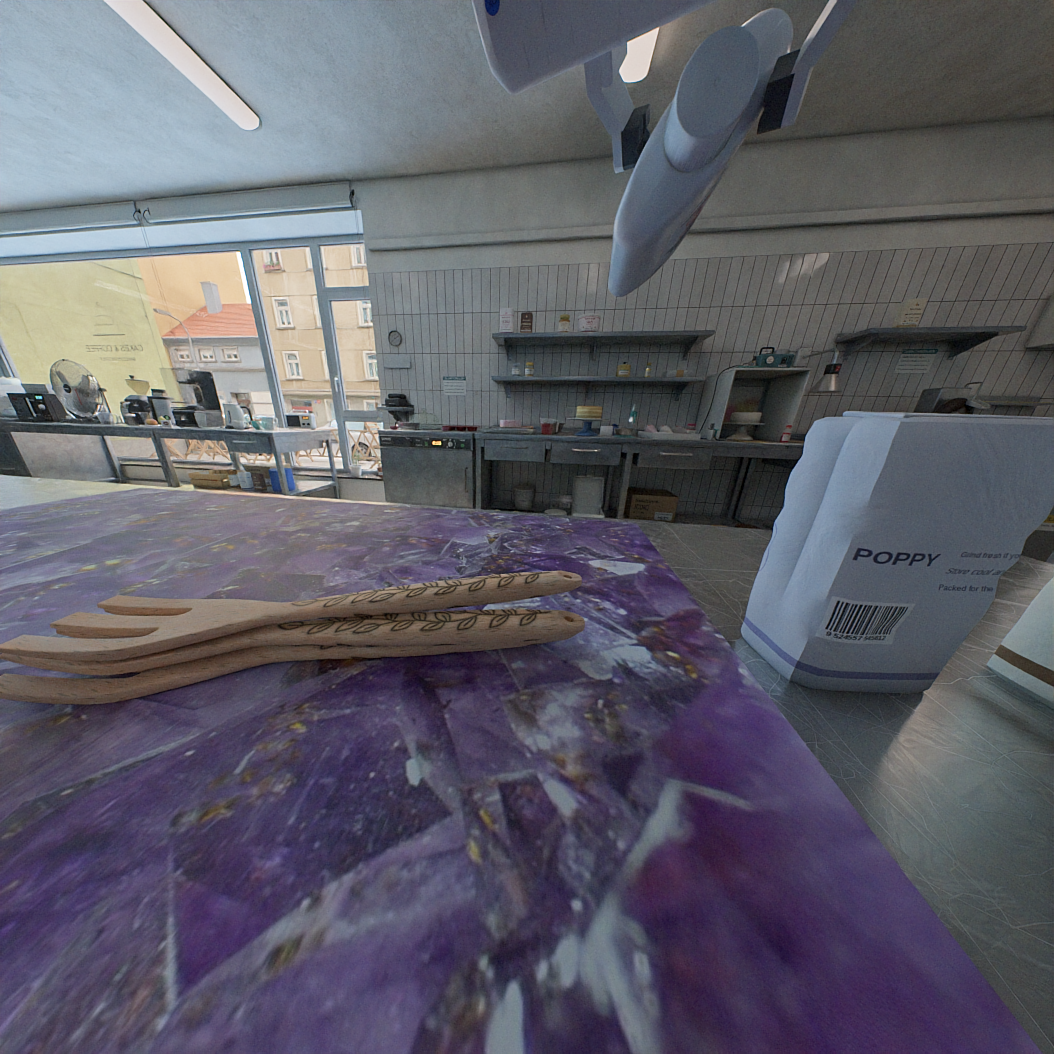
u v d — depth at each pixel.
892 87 1.648
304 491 2.945
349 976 0.079
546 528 0.417
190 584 0.258
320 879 0.096
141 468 3.811
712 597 0.265
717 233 2.168
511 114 1.850
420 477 2.390
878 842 0.108
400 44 1.518
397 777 0.124
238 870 0.097
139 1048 0.070
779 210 2.080
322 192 2.452
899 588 0.148
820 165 1.981
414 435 2.288
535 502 3.025
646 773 0.127
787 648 0.178
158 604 0.193
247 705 0.152
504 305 2.519
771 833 0.110
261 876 0.096
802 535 0.172
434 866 0.099
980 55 1.498
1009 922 0.093
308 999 0.076
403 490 2.450
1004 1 1.309
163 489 0.568
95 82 1.734
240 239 2.927
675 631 0.216
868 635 0.158
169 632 0.164
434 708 0.153
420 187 2.354
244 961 0.081
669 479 2.754
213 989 0.077
